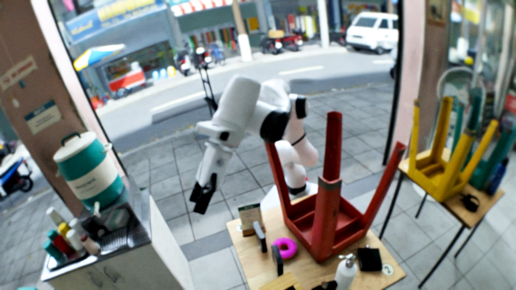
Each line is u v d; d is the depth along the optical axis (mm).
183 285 1434
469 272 1216
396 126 1849
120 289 1262
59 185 1198
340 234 949
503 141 622
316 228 747
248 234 1072
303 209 1086
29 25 616
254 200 2317
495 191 807
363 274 809
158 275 1268
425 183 989
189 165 3068
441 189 883
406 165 1176
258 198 2325
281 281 785
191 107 5318
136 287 1287
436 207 1719
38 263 2368
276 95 700
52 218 1210
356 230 944
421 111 1569
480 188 875
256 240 1019
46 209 3286
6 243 2919
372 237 911
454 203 897
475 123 922
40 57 740
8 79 728
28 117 892
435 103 1543
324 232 717
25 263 2431
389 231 1701
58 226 1250
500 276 1065
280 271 832
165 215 2448
